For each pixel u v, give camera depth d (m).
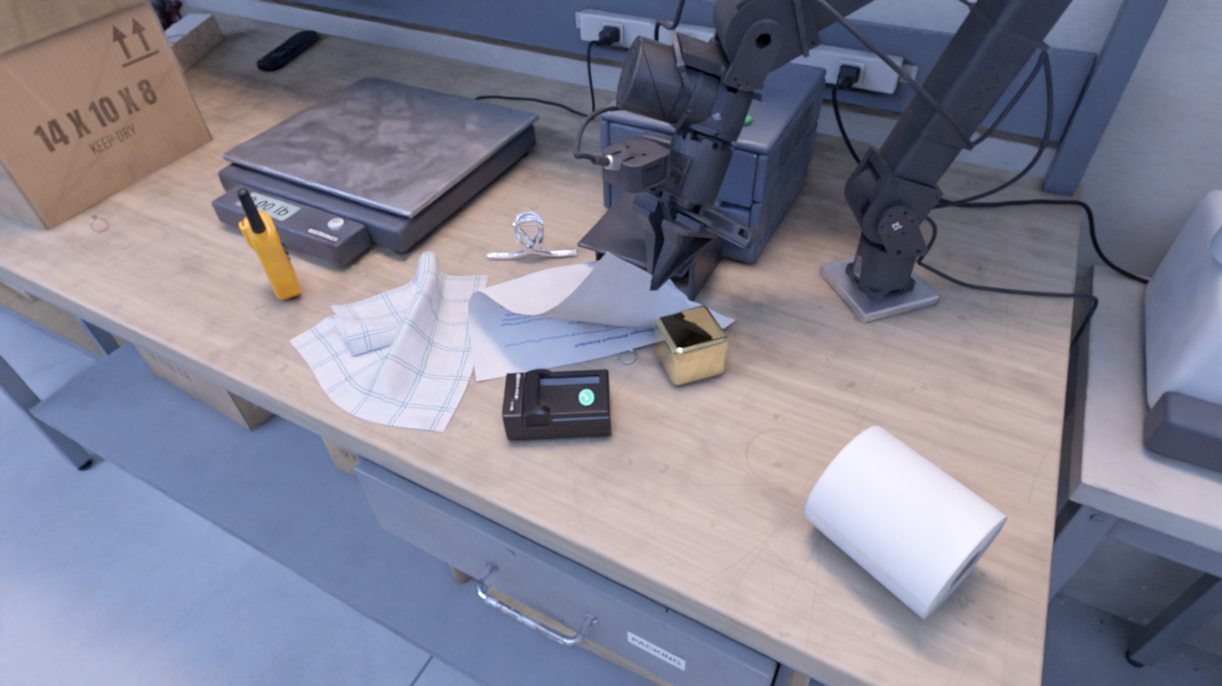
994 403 0.654
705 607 0.524
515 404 0.622
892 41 0.909
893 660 0.487
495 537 0.688
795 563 0.542
